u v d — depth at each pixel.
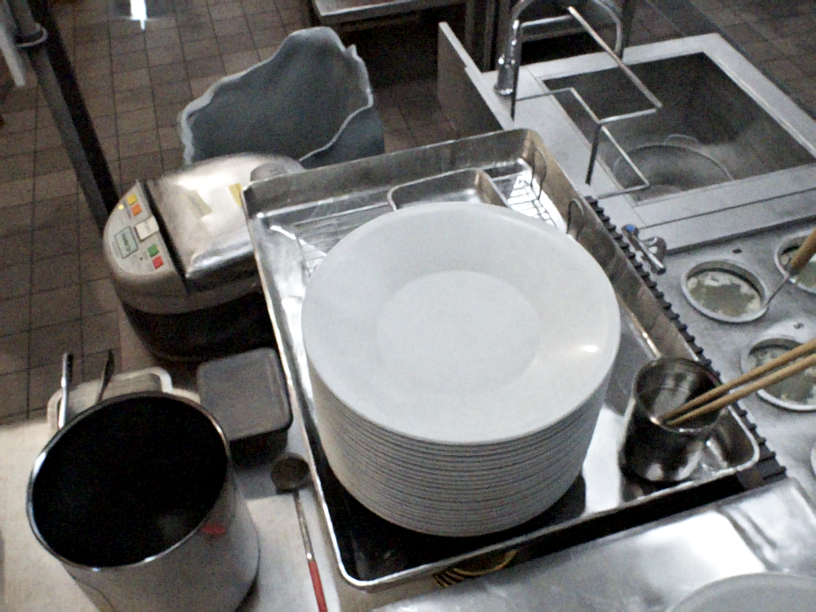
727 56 1.748
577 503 0.787
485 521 0.707
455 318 0.732
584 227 0.961
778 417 1.125
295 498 1.111
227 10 3.551
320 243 1.044
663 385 0.807
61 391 1.131
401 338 0.717
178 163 2.803
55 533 0.925
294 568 1.053
